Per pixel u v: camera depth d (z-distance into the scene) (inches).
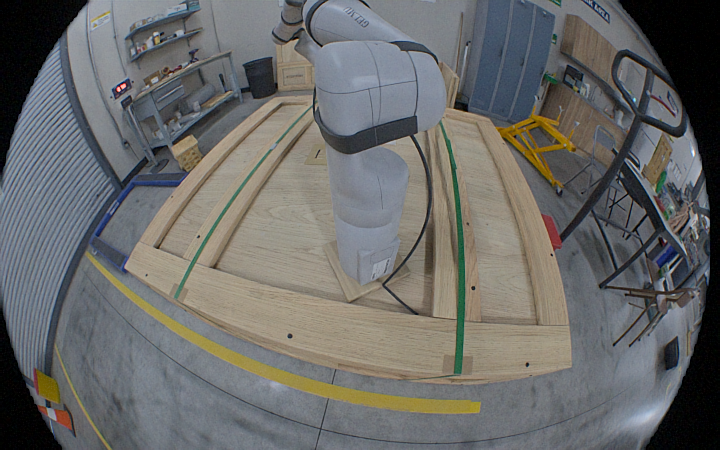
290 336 12.23
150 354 29.07
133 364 26.70
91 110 31.31
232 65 82.58
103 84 30.92
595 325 28.94
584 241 43.56
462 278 14.01
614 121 49.03
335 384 29.61
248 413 25.86
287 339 12.19
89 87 23.78
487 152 25.49
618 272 27.45
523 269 15.20
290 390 28.81
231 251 16.81
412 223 18.14
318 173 22.23
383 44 4.92
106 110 39.92
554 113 73.82
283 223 18.40
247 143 27.34
